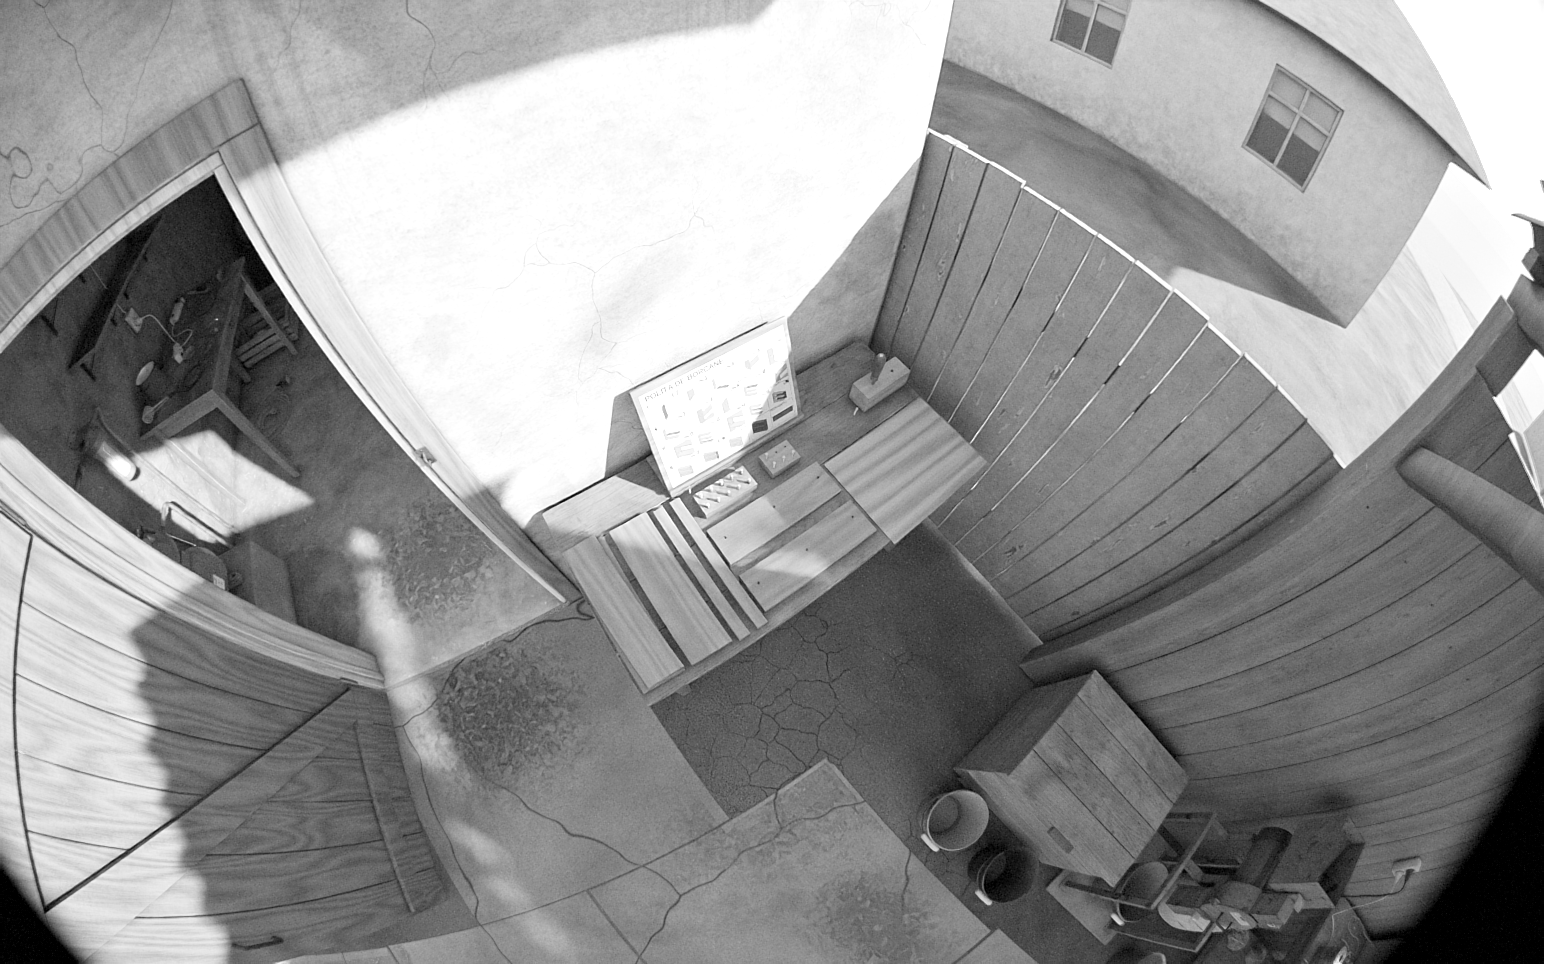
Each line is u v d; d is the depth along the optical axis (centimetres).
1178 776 79.6
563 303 90.2
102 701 26.2
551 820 120.3
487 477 107.6
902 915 94.3
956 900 95.3
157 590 58.7
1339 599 43.7
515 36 54.9
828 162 106.7
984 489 164.4
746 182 97.2
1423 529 25.7
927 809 115.6
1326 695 42.0
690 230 97.2
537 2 53.3
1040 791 89.7
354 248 58.9
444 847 104.5
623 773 135.7
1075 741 98.0
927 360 166.1
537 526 133.2
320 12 37.1
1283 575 58.1
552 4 54.6
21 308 20.2
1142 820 73.4
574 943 85.7
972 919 88.0
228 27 30.0
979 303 136.4
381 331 69.7
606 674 161.0
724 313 120.7
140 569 56.3
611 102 70.0
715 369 124.3
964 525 182.0
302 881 45.0
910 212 144.4
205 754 46.5
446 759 129.8
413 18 45.2
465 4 48.0
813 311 144.4
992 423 149.9
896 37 91.9
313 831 62.4
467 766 129.6
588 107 68.4
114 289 113.1
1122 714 100.2
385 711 134.1
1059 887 88.1
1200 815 67.5
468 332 81.0
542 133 66.9
